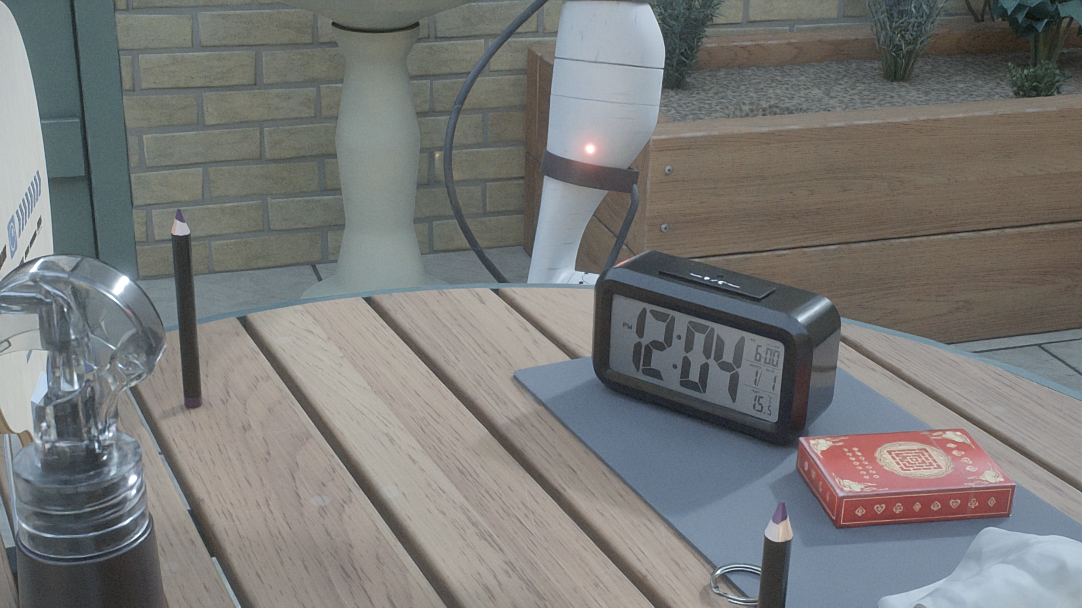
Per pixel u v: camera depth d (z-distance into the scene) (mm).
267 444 782
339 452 794
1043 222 2679
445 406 828
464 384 854
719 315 777
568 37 1209
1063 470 780
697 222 2454
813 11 3139
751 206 2474
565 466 768
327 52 2848
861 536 707
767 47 3028
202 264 2929
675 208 2431
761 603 527
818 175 2492
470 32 2919
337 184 2952
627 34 1193
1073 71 3051
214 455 769
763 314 765
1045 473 775
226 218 2908
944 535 710
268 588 659
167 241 2892
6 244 562
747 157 2436
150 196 2845
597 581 671
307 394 839
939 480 722
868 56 3110
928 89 2884
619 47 1193
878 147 2508
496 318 944
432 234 3061
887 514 715
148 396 830
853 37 3083
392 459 770
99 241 2847
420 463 767
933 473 729
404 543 714
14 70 590
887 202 2556
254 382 850
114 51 2722
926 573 680
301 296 2852
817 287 2578
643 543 701
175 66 2766
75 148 2769
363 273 2616
